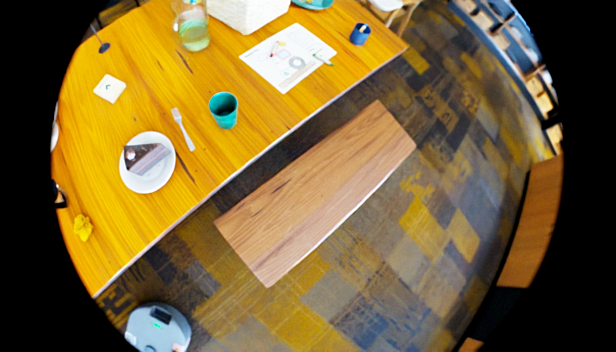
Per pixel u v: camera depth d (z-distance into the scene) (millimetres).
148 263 1008
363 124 1067
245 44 708
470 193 1693
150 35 636
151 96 575
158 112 567
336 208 907
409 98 1829
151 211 487
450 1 2800
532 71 2417
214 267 1103
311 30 801
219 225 781
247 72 674
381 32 907
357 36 789
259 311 1081
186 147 560
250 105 641
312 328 1108
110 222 445
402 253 1380
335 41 810
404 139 1103
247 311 1065
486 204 1713
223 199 1232
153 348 728
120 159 482
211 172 557
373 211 1425
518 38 2289
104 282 388
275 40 741
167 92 591
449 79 2110
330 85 732
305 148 1448
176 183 526
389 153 1052
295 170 917
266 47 722
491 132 2055
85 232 394
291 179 901
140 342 720
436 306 1308
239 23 676
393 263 1345
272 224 829
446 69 2159
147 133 523
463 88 2140
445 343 1220
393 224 1430
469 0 2523
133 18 642
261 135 621
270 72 692
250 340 1009
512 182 1931
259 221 821
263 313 1082
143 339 733
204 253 1114
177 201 513
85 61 541
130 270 961
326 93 717
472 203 1667
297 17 810
